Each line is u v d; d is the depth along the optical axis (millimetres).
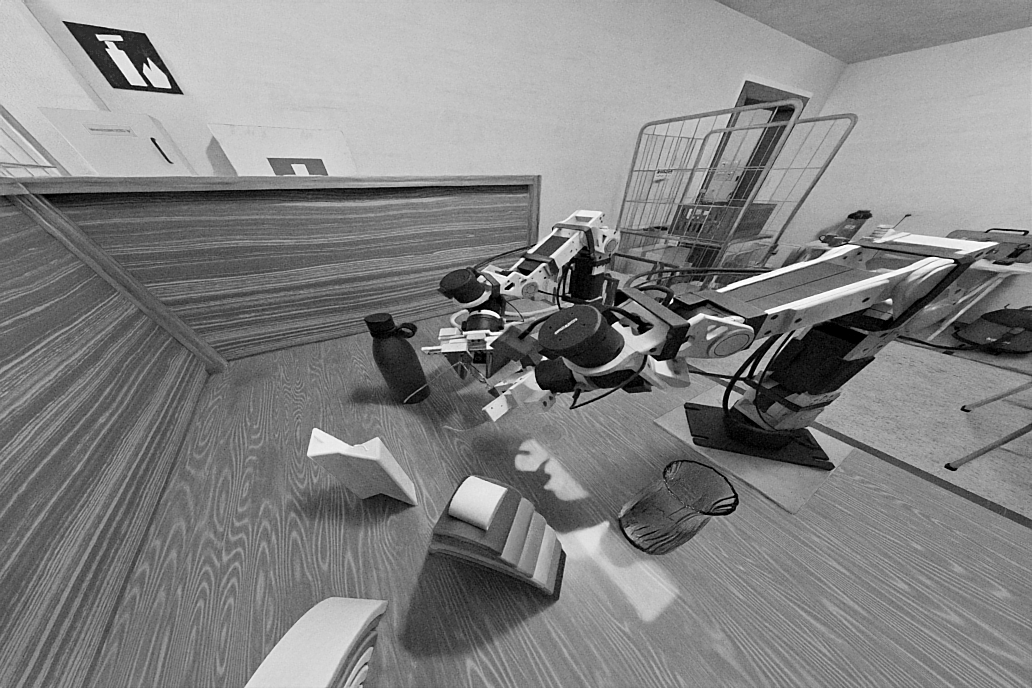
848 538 398
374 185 690
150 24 778
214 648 310
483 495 221
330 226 721
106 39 759
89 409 421
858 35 1888
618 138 1721
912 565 370
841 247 289
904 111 2263
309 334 867
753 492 457
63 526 330
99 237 551
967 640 310
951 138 2159
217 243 638
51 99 773
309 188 636
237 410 633
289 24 889
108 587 341
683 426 570
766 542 395
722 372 1949
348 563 378
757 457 506
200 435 571
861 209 2647
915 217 2430
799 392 410
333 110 1052
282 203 649
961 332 2184
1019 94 1907
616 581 358
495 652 305
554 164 1618
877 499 445
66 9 712
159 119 878
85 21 733
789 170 2907
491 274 519
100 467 396
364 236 773
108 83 800
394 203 758
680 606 336
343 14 929
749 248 3224
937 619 325
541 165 1584
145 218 564
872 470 489
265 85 939
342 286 826
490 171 1466
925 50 2093
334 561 380
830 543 393
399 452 531
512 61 1229
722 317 245
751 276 2144
